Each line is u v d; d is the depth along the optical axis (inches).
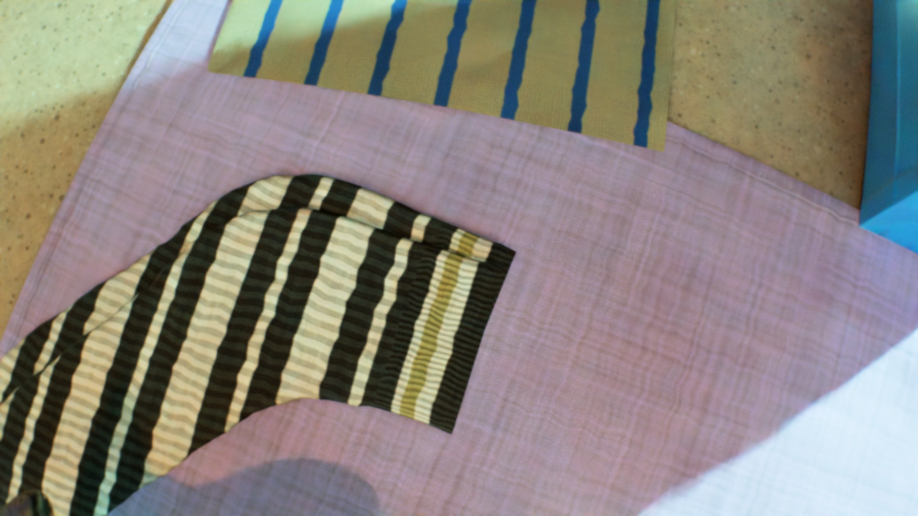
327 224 10.78
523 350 10.65
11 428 9.98
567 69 11.74
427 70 11.64
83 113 11.69
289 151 11.39
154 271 10.77
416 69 11.65
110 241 11.06
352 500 10.12
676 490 10.14
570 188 11.26
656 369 10.58
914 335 10.66
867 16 12.26
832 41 12.08
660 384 10.52
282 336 10.38
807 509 10.01
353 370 10.29
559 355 10.63
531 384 10.53
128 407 10.10
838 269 10.94
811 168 11.42
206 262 10.65
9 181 11.39
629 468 10.23
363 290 10.54
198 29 11.98
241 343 10.35
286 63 11.73
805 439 10.28
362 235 10.74
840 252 11.01
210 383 10.21
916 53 10.00
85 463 9.90
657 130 11.46
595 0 12.12
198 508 10.06
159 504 10.06
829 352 10.61
